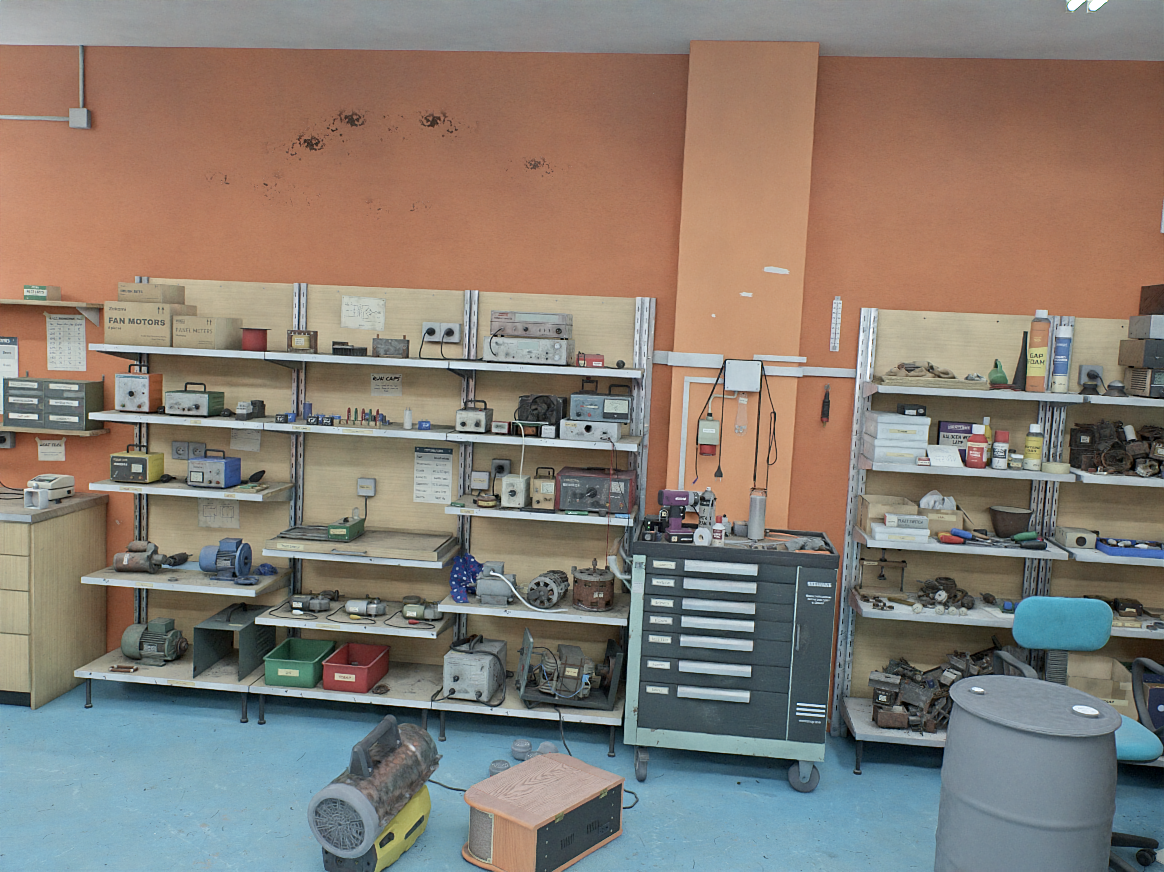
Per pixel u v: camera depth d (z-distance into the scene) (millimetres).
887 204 4427
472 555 4758
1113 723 2902
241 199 4768
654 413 4630
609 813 3541
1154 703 4038
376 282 4728
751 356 4338
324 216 4728
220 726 4420
